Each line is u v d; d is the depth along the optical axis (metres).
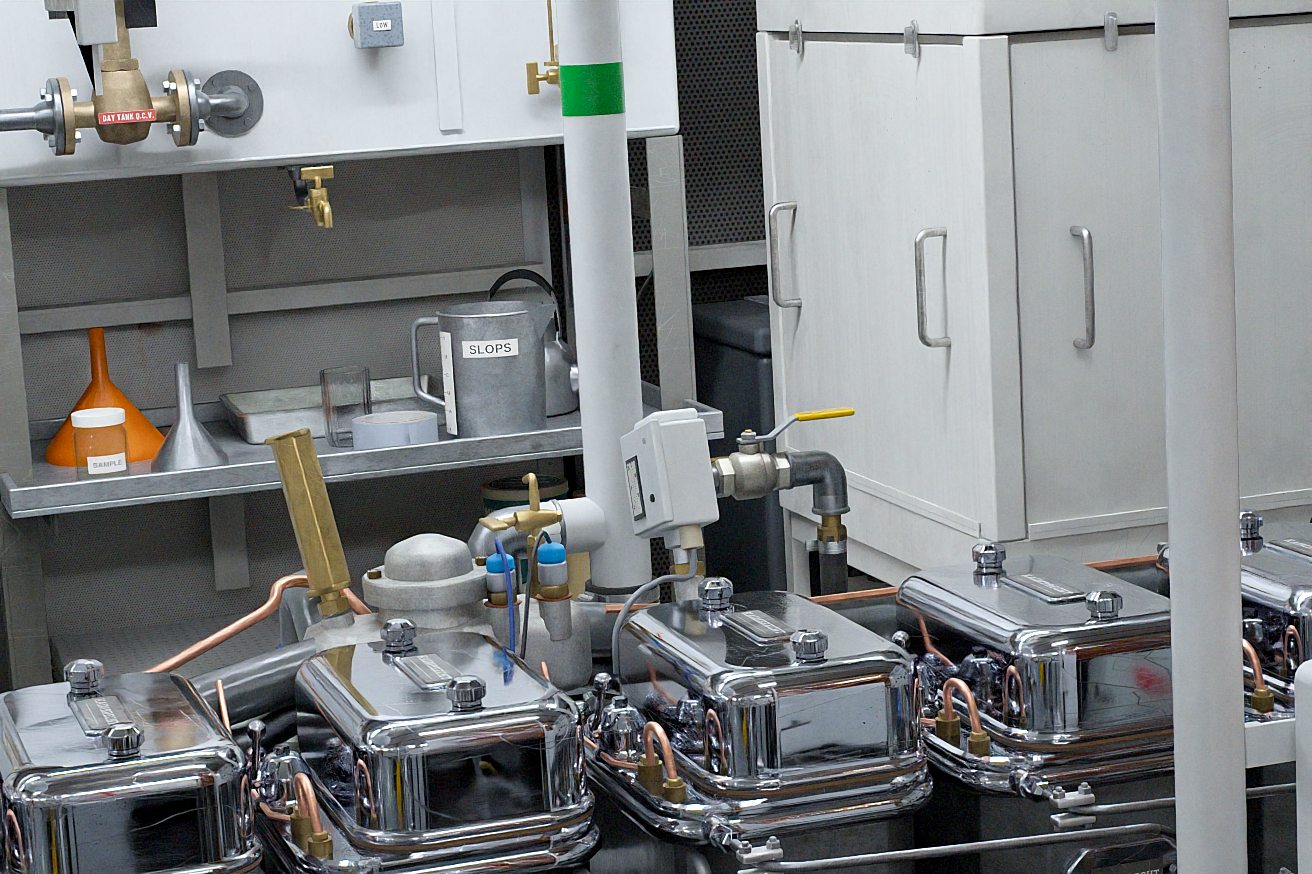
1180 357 1.636
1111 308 3.254
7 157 3.458
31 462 3.519
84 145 3.486
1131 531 3.300
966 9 3.166
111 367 3.989
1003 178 3.183
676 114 3.728
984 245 3.189
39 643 3.554
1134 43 3.216
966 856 2.228
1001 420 3.225
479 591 2.352
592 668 2.421
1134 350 3.271
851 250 3.571
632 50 3.695
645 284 3.935
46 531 3.992
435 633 2.289
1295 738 1.693
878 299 3.505
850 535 3.671
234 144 3.545
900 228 3.416
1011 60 3.170
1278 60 3.278
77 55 3.468
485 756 2.033
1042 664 2.180
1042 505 3.261
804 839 2.107
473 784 2.032
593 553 2.745
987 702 2.241
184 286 4.006
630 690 2.300
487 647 2.231
